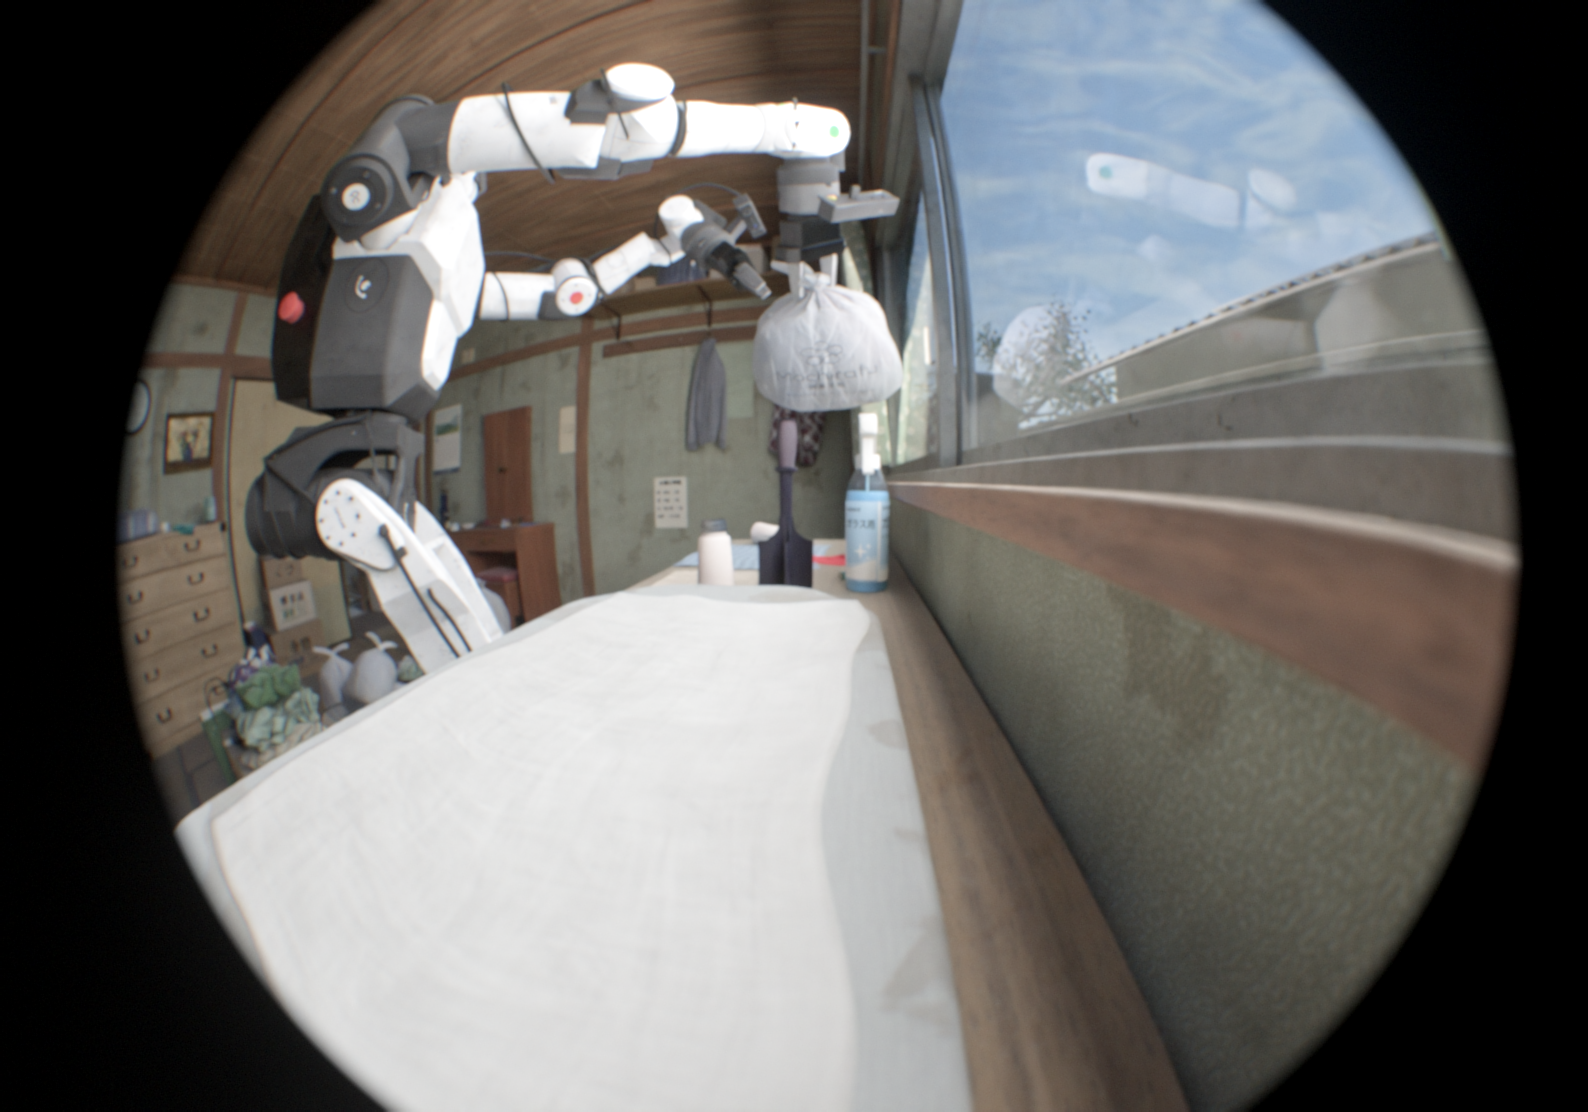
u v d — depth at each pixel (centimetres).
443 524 258.9
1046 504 14.8
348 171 9.8
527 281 58.7
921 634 46.3
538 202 137.9
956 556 47.5
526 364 241.4
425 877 7.9
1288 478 6.7
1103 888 13.1
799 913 10.5
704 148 34.3
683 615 42.2
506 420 241.2
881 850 13.5
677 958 8.3
